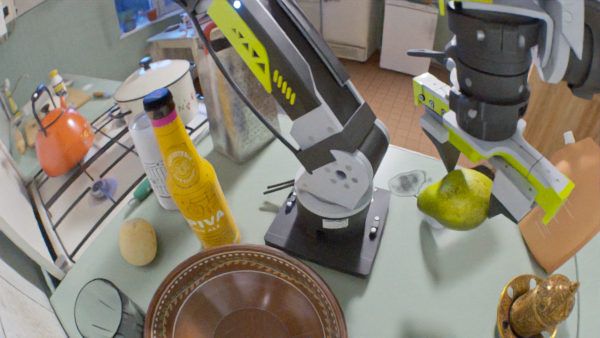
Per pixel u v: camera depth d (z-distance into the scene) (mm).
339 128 215
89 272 276
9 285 128
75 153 450
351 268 293
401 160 449
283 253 251
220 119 411
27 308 138
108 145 524
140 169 500
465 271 289
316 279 231
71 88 846
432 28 2125
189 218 253
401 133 1899
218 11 187
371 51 2934
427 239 332
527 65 116
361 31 2545
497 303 246
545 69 111
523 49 106
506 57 113
